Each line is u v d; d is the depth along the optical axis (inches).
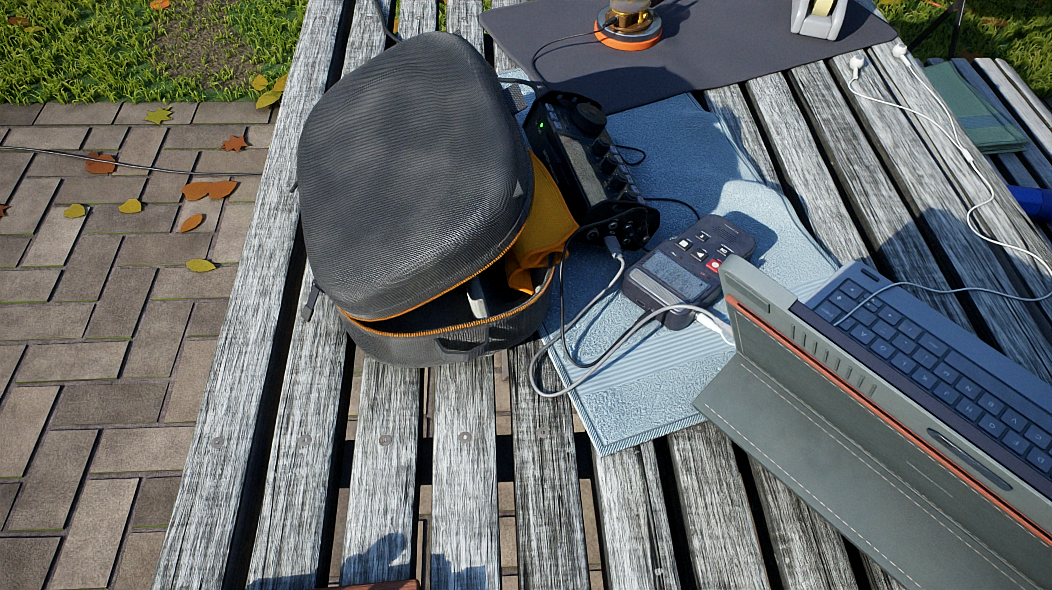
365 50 34.74
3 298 61.95
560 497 20.55
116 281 63.62
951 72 55.91
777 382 20.94
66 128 76.73
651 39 35.11
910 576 18.47
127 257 65.54
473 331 21.49
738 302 16.81
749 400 21.09
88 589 47.15
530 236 22.75
